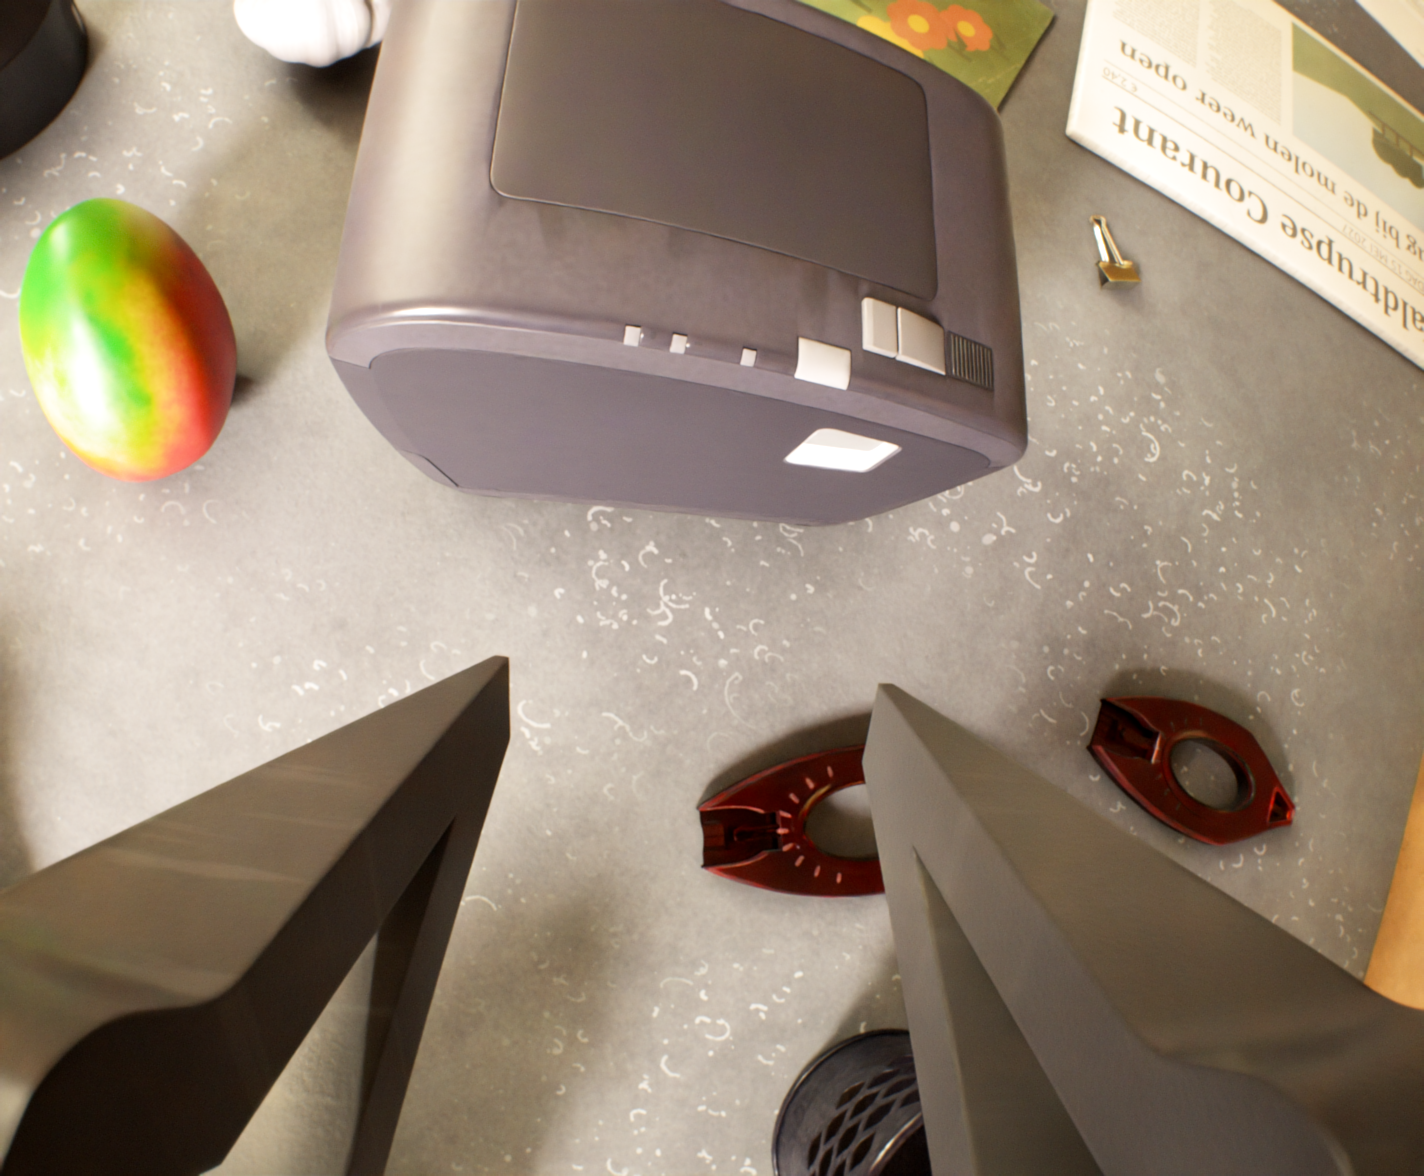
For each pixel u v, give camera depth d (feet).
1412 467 1.529
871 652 1.188
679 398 0.783
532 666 1.080
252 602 1.011
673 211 0.713
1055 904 0.205
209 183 1.068
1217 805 1.290
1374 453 1.503
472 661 1.064
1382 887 1.359
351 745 0.251
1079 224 1.397
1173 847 1.260
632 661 1.111
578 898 1.050
